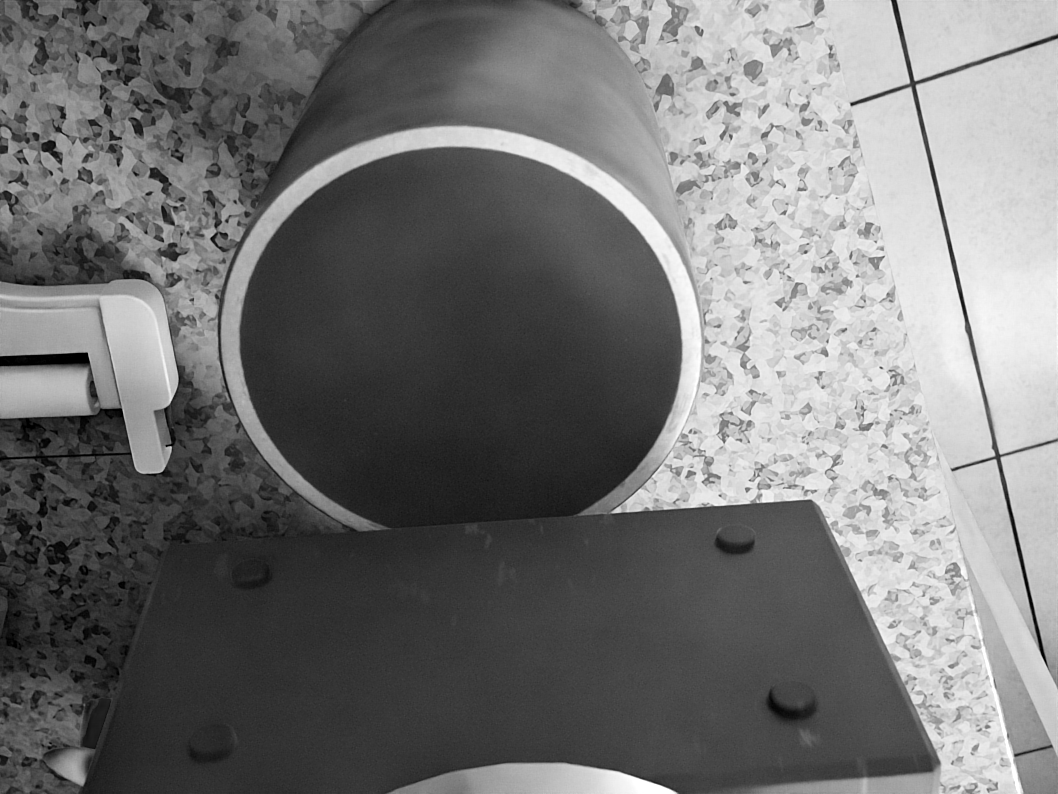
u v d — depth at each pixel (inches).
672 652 7.54
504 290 8.94
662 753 6.82
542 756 6.84
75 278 13.03
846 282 13.02
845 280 13.01
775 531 8.58
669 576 8.19
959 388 53.94
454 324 9.06
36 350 12.92
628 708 7.13
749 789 6.67
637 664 7.46
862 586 14.70
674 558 8.36
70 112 12.26
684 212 12.69
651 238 8.69
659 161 10.08
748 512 8.79
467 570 8.35
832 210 12.68
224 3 11.80
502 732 7.01
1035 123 48.86
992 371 53.58
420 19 10.73
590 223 8.71
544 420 9.40
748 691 7.21
